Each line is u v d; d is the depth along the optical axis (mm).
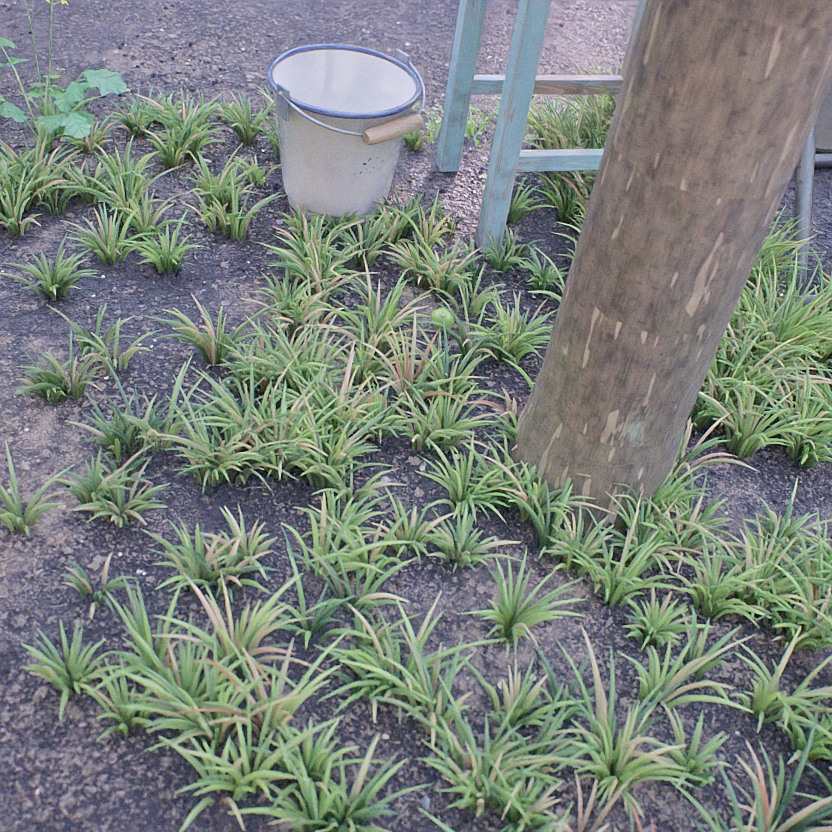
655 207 949
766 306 1427
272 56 1990
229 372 1254
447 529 1155
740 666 1096
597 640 1099
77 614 1046
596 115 1824
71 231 1453
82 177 1576
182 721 923
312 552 1068
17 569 1078
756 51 835
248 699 941
